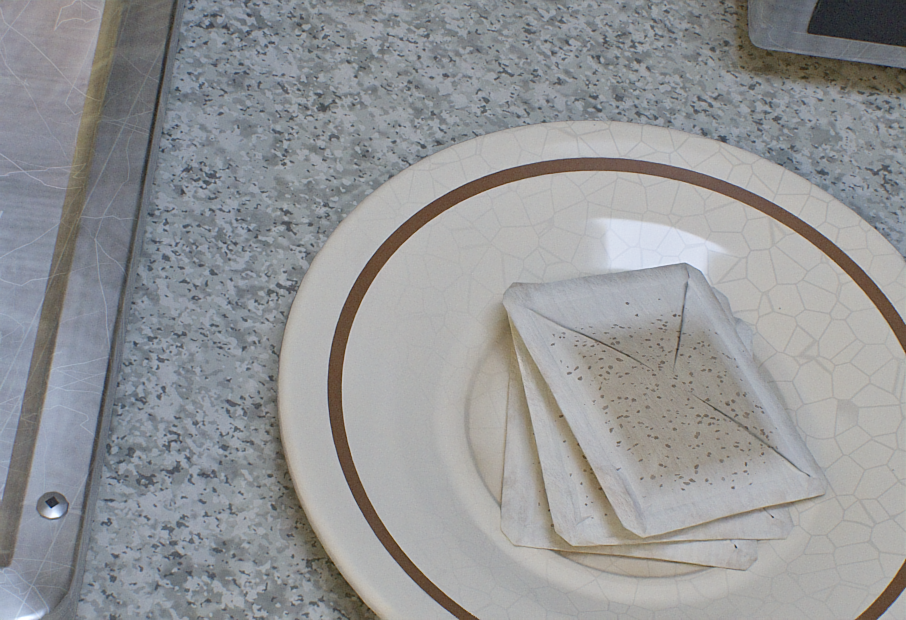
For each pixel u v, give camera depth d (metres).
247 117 0.501
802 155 0.517
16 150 0.479
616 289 0.466
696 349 0.459
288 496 0.445
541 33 0.528
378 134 0.503
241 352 0.464
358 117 0.505
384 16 0.524
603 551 0.437
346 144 0.500
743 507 0.439
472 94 0.514
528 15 0.531
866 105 0.529
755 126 0.520
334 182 0.493
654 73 0.526
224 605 0.429
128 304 0.451
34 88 0.490
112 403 0.441
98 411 0.419
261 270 0.476
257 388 0.459
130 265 0.443
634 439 0.438
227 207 0.485
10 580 0.396
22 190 0.473
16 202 0.471
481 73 0.518
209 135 0.496
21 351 0.450
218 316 0.468
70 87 0.491
